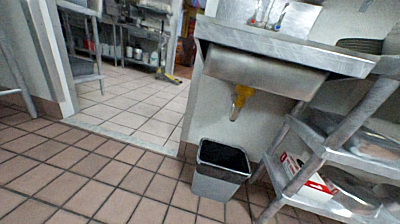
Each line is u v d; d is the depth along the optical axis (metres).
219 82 0.749
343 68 0.304
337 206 0.590
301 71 0.356
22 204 0.582
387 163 0.439
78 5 1.081
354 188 0.621
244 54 0.363
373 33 0.548
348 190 0.599
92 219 0.592
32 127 0.964
